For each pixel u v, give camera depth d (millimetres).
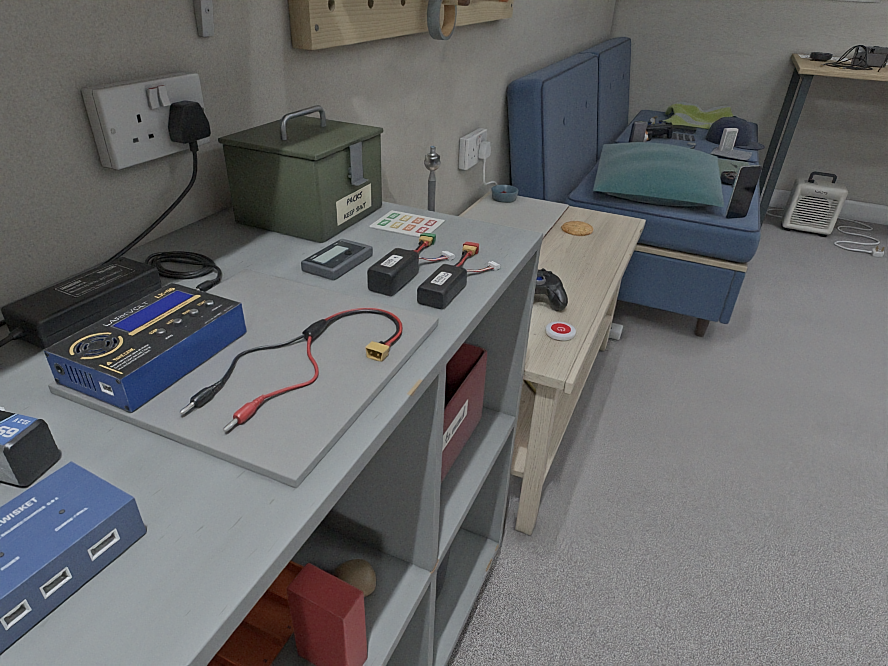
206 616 333
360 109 1135
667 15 3023
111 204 699
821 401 1753
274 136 776
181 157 775
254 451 433
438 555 758
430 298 636
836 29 2771
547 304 1273
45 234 636
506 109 1919
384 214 873
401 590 714
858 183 3025
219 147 831
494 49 1692
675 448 1556
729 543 1302
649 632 1119
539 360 1090
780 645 1107
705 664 1071
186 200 801
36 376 514
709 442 1581
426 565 734
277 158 738
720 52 3004
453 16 1233
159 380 481
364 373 520
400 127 1298
